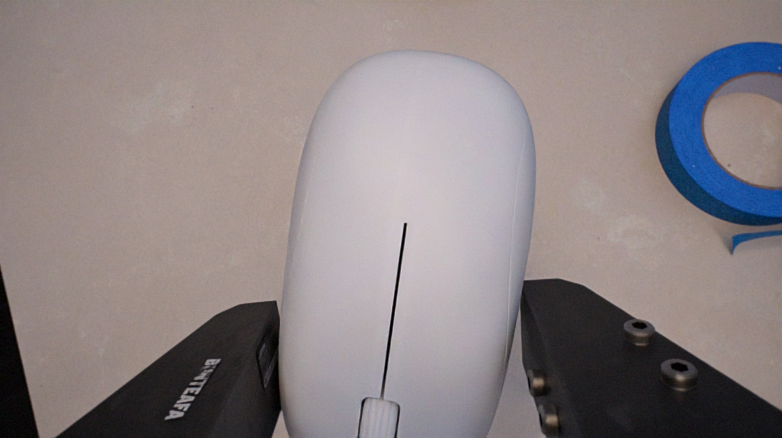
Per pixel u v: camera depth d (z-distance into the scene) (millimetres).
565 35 343
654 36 337
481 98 127
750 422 91
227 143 349
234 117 353
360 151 125
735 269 301
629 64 335
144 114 360
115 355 324
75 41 378
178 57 367
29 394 327
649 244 309
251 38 365
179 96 360
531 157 132
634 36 338
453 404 127
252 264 329
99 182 352
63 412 320
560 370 109
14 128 367
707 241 306
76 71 373
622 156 322
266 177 341
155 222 341
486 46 347
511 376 300
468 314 123
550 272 311
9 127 368
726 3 337
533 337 132
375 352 125
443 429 128
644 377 104
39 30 383
